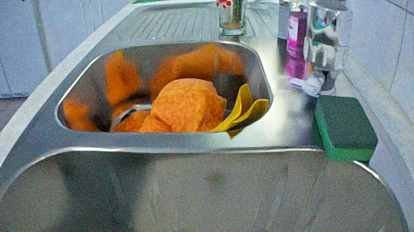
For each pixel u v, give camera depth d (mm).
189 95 469
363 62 454
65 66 492
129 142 294
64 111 385
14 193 237
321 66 127
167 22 718
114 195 325
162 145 289
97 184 315
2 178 234
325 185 294
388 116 321
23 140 294
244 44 526
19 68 1946
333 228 305
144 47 556
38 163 269
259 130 306
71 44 1902
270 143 287
